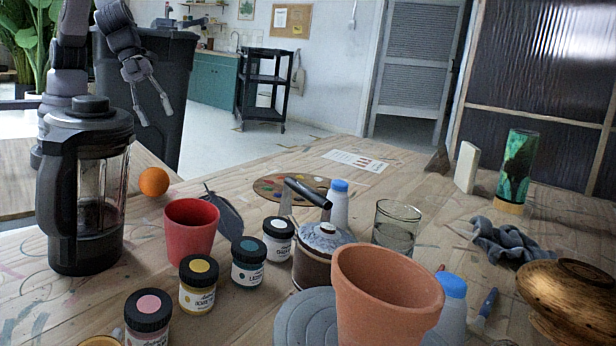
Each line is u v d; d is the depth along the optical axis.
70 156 0.532
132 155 1.221
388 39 4.392
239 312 0.548
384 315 0.305
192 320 0.525
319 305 0.424
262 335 0.509
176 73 2.123
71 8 0.923
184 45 2.096
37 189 0.501
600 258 0.793
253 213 0.860
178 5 7.005
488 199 1.070
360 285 0.390
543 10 6.026
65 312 0.520
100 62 2.016
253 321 0.533
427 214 0.935
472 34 3.703
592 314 0.496
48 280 0.581
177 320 0.523
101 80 2.034
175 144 2.194
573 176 3.325
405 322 0.301
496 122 6.667
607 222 0.982
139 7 7.967
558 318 0.517
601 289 0.514
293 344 0.367
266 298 0.582
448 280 0.495
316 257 0.575
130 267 0.629
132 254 0.666
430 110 4.480
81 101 0.581
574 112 5.736
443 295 0.322
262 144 3.986
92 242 0.589
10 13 4.190
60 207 0.520
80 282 0.583
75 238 0.574
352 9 4.556
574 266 0.559
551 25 6.240
